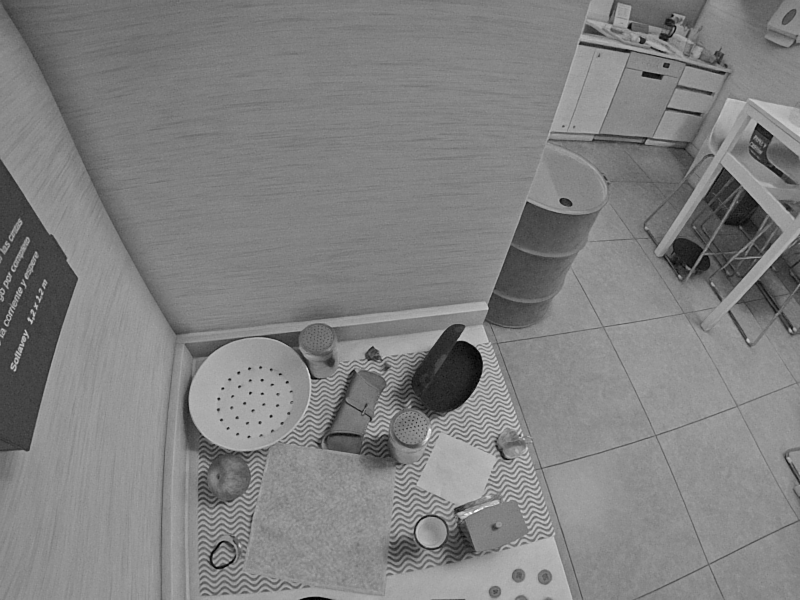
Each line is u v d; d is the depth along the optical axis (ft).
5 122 0.969
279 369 2.551
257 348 2.540
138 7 1.067
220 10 1.156
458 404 2.441
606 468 5.159
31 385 0.836
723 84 9.299
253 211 1.862
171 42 1.194
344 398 2.423
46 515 0.998
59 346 1.231
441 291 2.630
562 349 6.323
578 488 4.981
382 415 2.474
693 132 10.614
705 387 6.025
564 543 4.538
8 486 0.878
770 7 7.605
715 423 5.618
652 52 8.362
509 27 1.389
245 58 1.313
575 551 4.475
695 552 4.410
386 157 1.778
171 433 2.087
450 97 1.599
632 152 10.547
